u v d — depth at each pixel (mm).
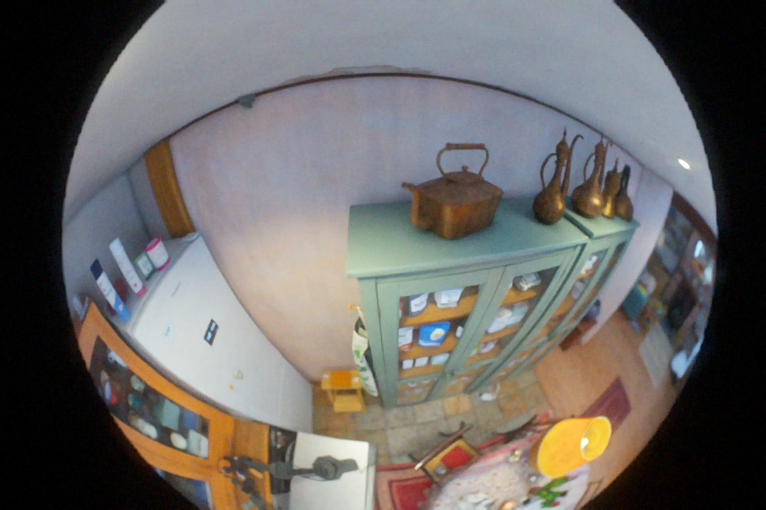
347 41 245
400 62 408
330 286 1037
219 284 792
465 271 557
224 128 531
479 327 765
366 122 636
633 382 808
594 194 559
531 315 826
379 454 1207
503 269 576
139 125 148
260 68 275
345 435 1370
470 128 682
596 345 1703
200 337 562
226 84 281
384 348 740
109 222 287
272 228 807
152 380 283
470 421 1432
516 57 236
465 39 218
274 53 223
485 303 665
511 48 203
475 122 669
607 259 722
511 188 851
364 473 670
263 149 620
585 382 1336
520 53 210
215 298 740
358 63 402
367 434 1394
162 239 697
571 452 283
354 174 738
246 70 254
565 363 1689
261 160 641
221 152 580
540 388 1537
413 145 703
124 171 364
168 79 99
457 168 773
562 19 57
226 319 792
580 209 628
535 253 570
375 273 476
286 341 1314
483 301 655
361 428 1449
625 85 87
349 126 635
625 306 1863
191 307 556
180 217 634
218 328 707
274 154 641
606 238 611
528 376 1717
